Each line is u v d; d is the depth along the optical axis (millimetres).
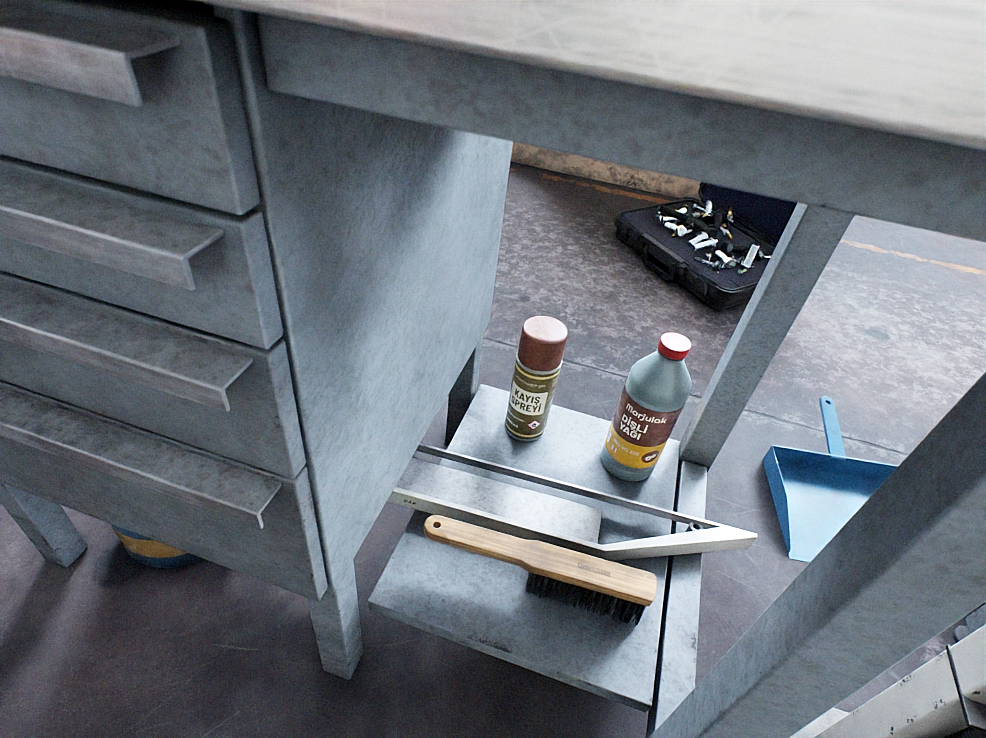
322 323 398
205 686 758
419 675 792
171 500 523
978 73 137
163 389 354
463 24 165
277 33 256
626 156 243
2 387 487
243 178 283
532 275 1581
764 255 1599
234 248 304
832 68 145
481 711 766
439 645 824
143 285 346
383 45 245
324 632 694
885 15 136
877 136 211
